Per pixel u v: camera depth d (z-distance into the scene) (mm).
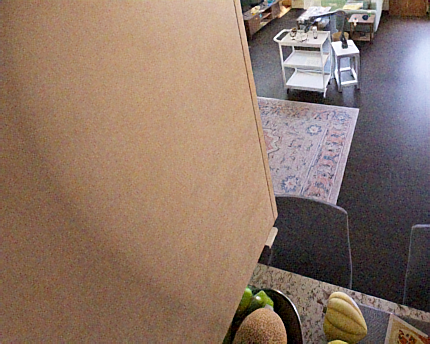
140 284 364
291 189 2361
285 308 912
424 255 1123
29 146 250
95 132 304
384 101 3478
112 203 325
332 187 2359
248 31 5549
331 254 1254
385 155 2663
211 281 506
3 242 235
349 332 843
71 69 280
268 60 4747
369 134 2942
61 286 277
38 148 256
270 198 737
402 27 5925
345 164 2583
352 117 3211
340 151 2733
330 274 1247
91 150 301
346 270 1236
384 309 949
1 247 234
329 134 2966
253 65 4598
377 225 2046
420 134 2904
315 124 3129
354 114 3260
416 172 2464
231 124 552
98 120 307
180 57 419
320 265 1272
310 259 1290
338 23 5481
